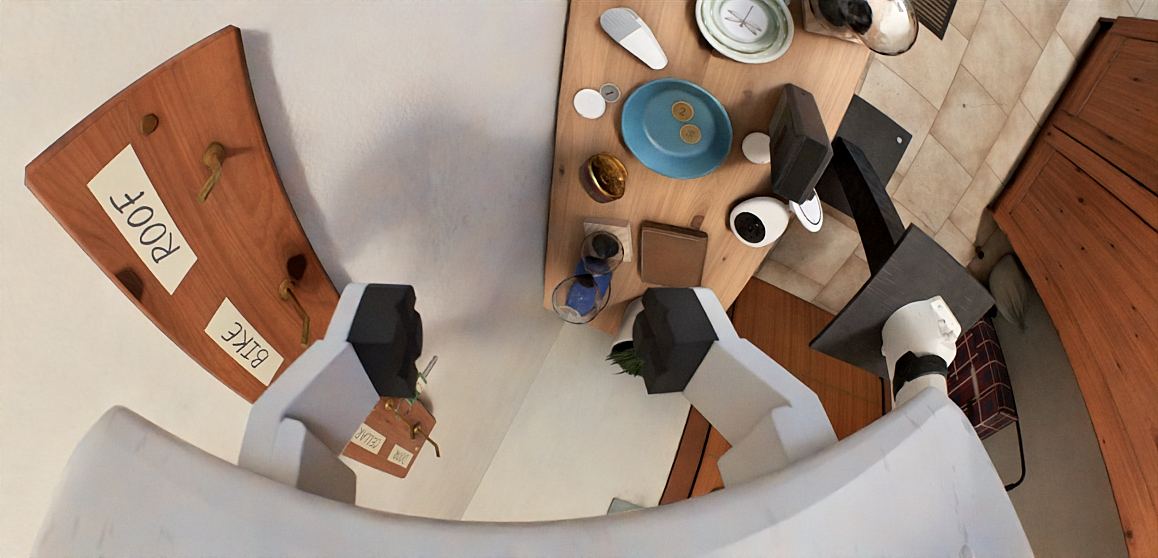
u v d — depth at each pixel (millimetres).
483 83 262
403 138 206
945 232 787
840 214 1049
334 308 179
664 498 862
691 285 512
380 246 231
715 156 349
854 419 1041
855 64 206
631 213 482
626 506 846
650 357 72
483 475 852
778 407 50
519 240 516
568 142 433
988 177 505
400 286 61
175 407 62
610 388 1082
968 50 296
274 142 105
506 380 743
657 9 263
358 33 118
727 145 326
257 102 82
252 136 80
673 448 976
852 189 720
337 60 117
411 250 273
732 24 239
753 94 294
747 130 328
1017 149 333
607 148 420
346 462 243
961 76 379
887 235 518
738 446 56
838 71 224
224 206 79
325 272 166
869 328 477
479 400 605
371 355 52
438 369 402
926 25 358
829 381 1149
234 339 99
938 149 620
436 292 340
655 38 290
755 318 1302
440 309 360
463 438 583
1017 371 466
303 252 140
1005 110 302
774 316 1321
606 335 1198
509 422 939
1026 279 455
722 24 244
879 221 559
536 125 404
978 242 682
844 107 249
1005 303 562
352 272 208
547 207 578
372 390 57
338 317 51
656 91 329
